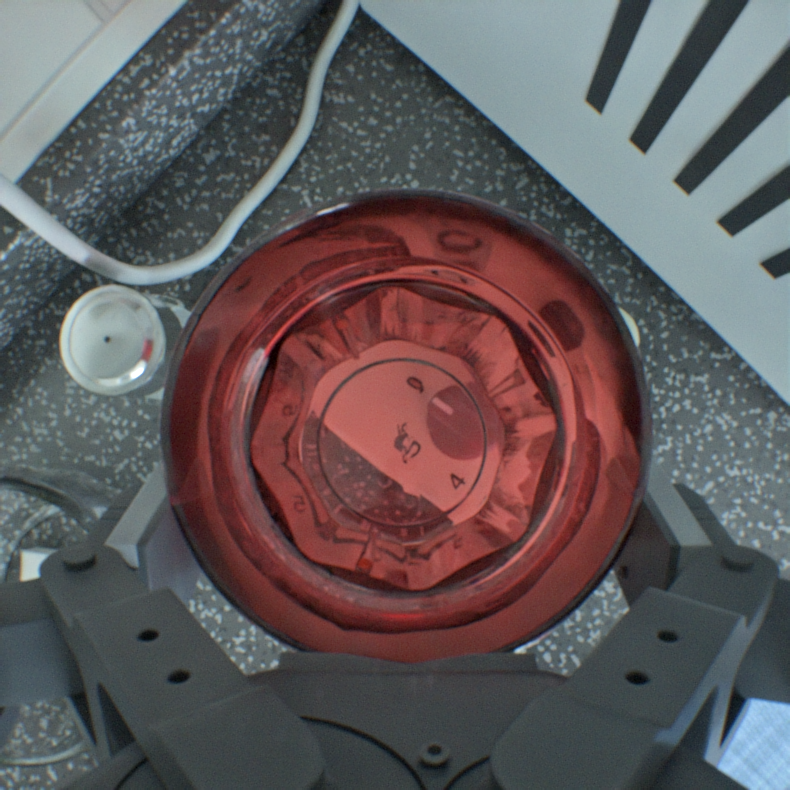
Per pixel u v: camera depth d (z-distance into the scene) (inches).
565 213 12.39
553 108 9.62
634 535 5.70
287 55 12.78
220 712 3.06
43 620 4.47
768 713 11.96
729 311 10.47
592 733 2.93
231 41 11.44
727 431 12.15
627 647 3.57
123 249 12.98
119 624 3.76
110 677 3.46
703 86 6.57
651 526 5.29
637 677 3.42
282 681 3.76
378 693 3.68
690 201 8.71
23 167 11.03
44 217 8.57
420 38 11.19
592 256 12.35
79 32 9.78
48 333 13.08
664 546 5.00
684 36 6.17
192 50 10.92
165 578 5.35
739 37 5.61
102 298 9.58
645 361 12.27
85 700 4.68
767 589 4.32
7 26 8.72
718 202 8.17
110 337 9.52
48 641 4.52
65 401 13.05
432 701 3.62
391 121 12.63
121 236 12.99
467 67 10.74
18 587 4.77
